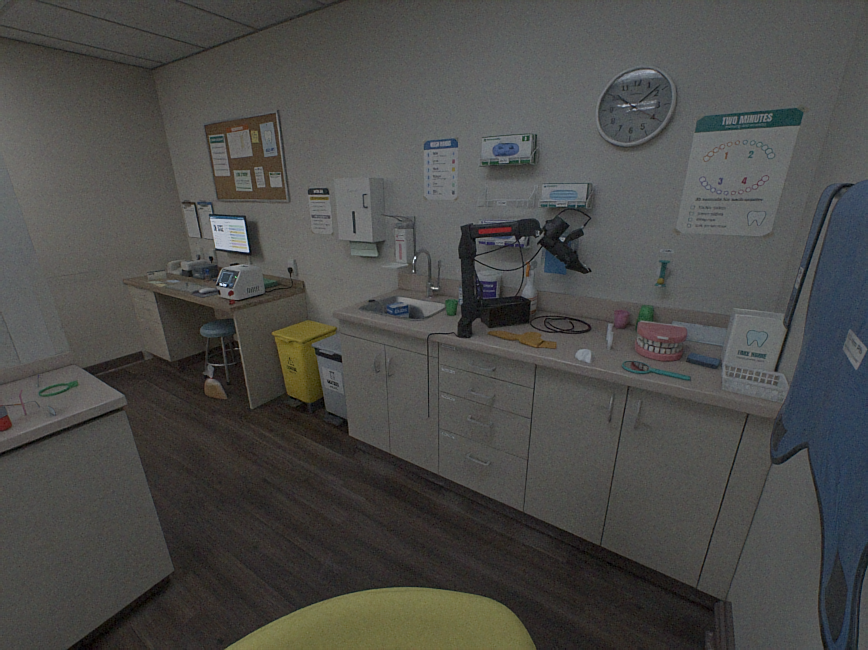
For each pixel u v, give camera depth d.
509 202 1.897
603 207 1.679
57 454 1.112
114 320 3.303
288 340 2.511
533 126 1.741
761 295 1.469
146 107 3.238
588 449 1.449
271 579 1.536
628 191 1.611
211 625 1.375
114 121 3.079
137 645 1.317
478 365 1.614
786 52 1.261
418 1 1.865
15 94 2.619
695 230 1.523
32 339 1.342
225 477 2.086
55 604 1.169
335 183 2.312
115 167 3.134
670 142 1.490
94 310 3.177
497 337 1.602
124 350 3.402
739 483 1.203
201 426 2.542
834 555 0.472
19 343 1.317
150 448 2.328
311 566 1.588
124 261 3.291
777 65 1.280
